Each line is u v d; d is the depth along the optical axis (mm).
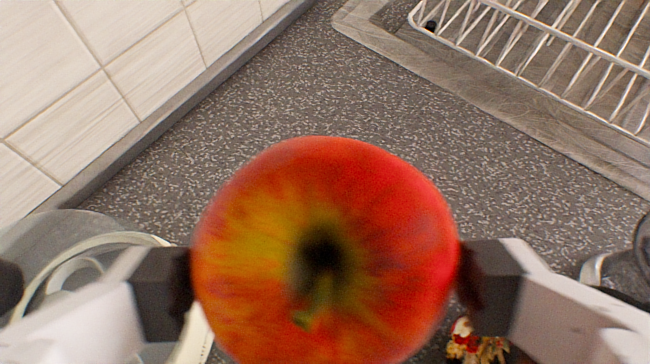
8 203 345
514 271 83
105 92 361
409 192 83
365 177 82
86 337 76
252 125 438
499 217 385
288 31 508
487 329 88
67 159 369
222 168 413
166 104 425
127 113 396
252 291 77
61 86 323
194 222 384
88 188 389
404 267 78
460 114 444
